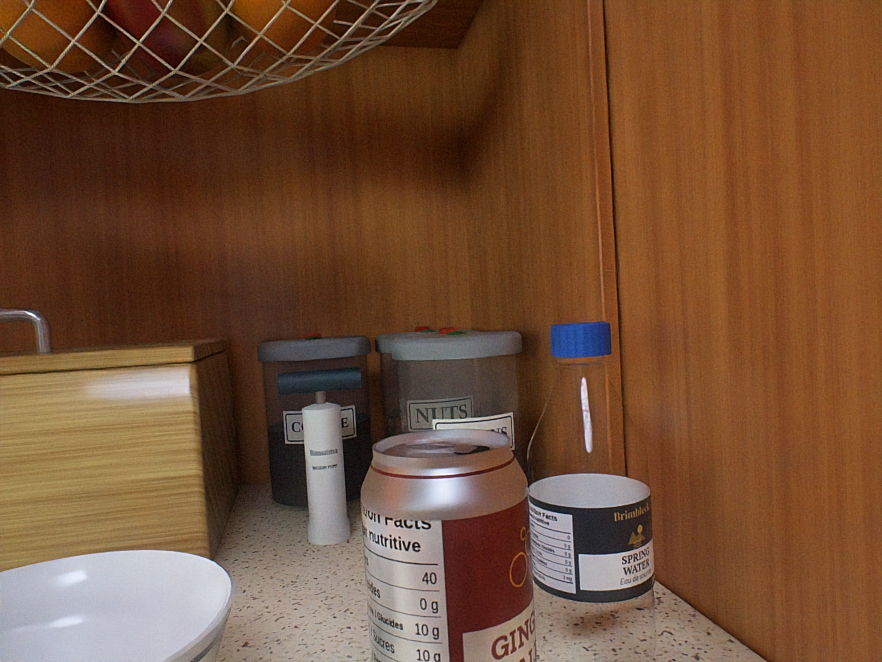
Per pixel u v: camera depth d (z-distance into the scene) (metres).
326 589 0.403
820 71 0.250
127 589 0.305
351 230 0.701
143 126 0.651
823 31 0.247
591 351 0.300
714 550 0.336
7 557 0.412
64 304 0.638
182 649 0.213
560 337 0.305
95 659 0.290
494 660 0.220
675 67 0.343
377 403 0.712
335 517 0.488
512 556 0.226
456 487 0.218
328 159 0.694
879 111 0.226
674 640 0.319
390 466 0.229
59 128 0.634
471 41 0.666
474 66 0.661
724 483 0.325
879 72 0.225
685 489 0.359
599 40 0.410
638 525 0.292
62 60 0.376
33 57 0.371
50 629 0.293
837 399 0.252
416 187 0.717
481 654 0.218
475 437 0.269
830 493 0.258
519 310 0.572
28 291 0.630
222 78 0.668
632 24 0.383
